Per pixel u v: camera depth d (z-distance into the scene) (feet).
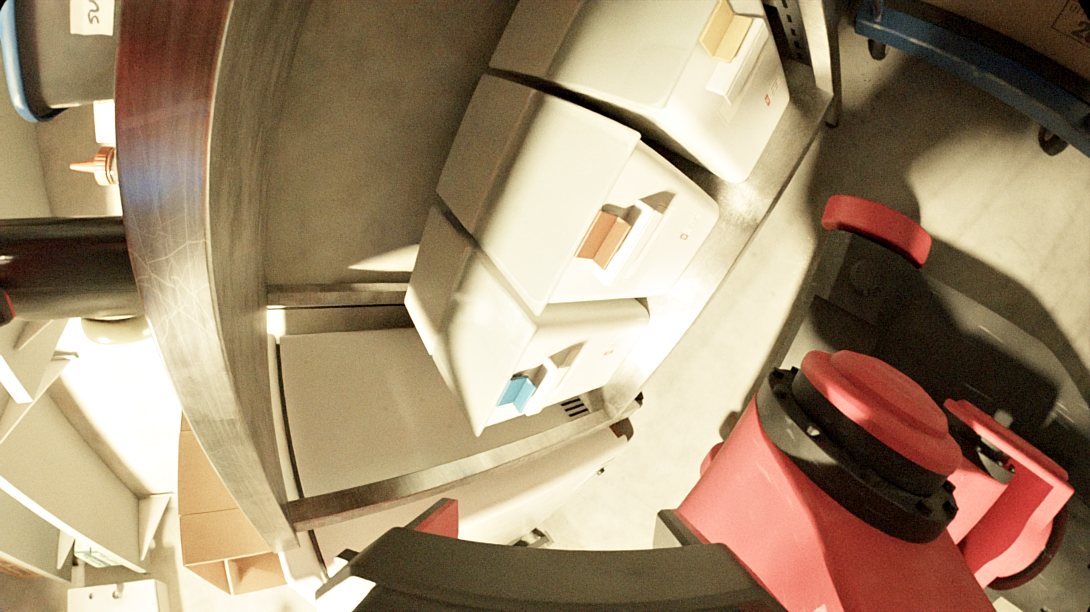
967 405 0.612
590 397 2.587
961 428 0.587
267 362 1.535
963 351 0.803
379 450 1.751
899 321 1.061
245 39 0.260
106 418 1.383
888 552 0.215
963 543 0.533
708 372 2.389
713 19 0.719
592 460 2.442
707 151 1.284
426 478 1.485
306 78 1.340
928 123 1.043
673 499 2.576
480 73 1.926
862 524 0.262
